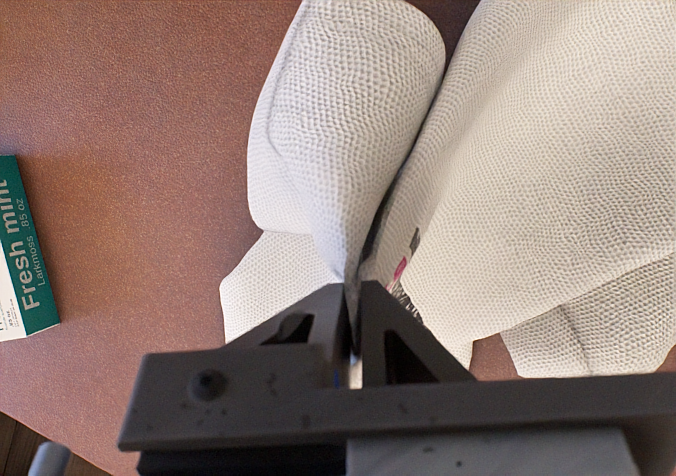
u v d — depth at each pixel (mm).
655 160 209
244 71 268
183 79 277
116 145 293
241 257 282
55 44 294
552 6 195
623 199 212
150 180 290
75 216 306
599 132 220
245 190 277
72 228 307
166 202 289
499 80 194
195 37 273
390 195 165
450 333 242
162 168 287
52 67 297
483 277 231
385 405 89
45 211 310
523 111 220
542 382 89
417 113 165
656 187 207
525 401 87
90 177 300
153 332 302
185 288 293
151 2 276
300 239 253
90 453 326
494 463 83
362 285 142
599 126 220
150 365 98
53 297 316
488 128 214
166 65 279
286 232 205
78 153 300
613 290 220
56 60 295
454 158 199
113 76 288
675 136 208
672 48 211
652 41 212
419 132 177
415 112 164
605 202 215
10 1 298
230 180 278
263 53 265
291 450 96
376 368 123
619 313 216
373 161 150
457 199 226
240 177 277
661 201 205
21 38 299
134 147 290
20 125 307
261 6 262
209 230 285
